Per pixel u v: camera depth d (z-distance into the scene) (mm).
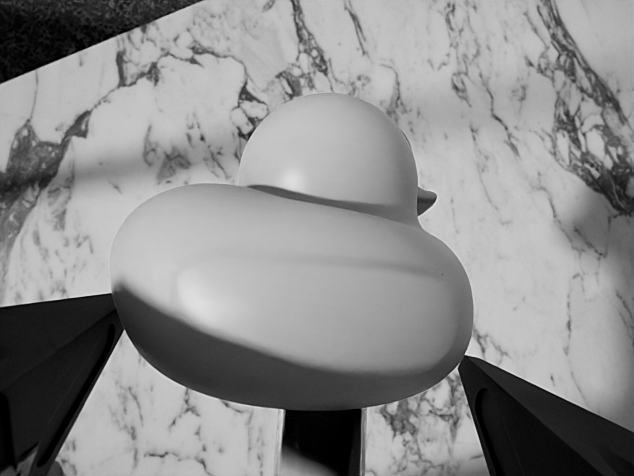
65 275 358
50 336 71
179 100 378
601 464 69
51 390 67
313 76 386
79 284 358
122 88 376
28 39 1119
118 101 375
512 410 90
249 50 386
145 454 348
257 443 353
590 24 405
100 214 365
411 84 390
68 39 1124
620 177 392
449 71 393
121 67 378
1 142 366
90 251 361
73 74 375
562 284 379
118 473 345
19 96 371
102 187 367
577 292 379
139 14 1141
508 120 392
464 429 363
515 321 374
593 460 70
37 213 362
